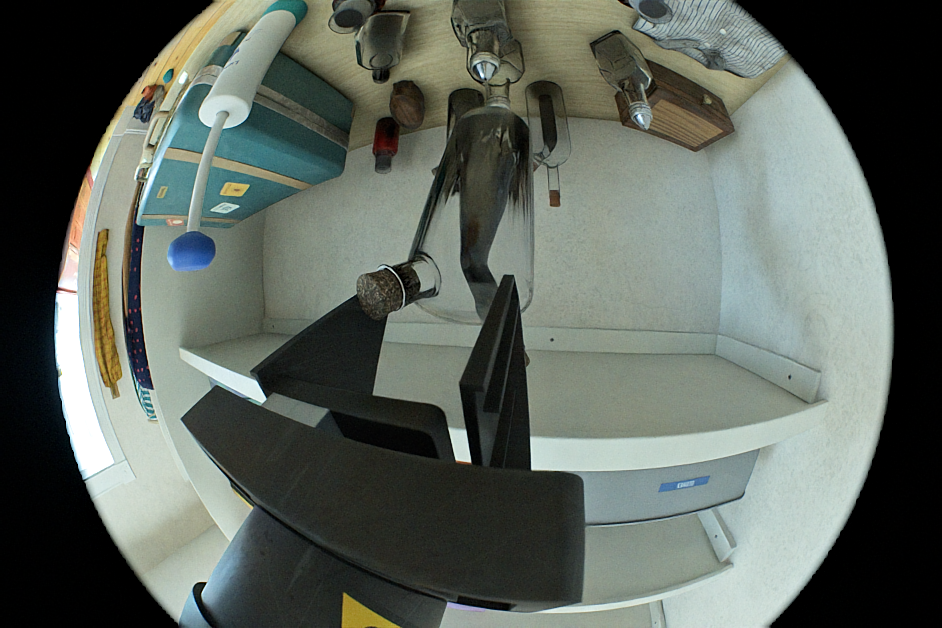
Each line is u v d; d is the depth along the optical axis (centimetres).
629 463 16.2
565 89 31.6
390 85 30.7
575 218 44.9
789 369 17.3
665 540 28.9
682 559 22.7
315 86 23.1
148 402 45.0
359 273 57.5
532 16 15.3
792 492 9.8
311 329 7.6
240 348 46.0
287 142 23.2
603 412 23.1
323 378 8.1
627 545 31.2
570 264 46.6
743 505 20.1
